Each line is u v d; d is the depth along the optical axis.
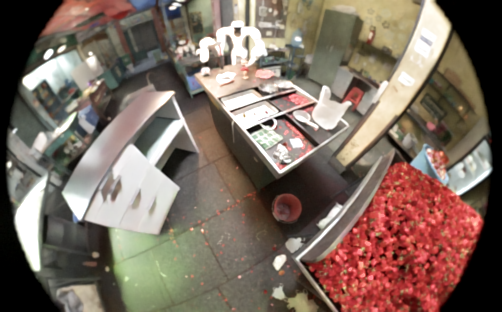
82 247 0.767
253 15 1.669
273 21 1.891
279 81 1.161
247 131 0.821
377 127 0.905
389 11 0.844
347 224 0.418
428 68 0.318
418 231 0.227
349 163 1.353
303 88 2.866
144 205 0.896
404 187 0.408
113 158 0.589
